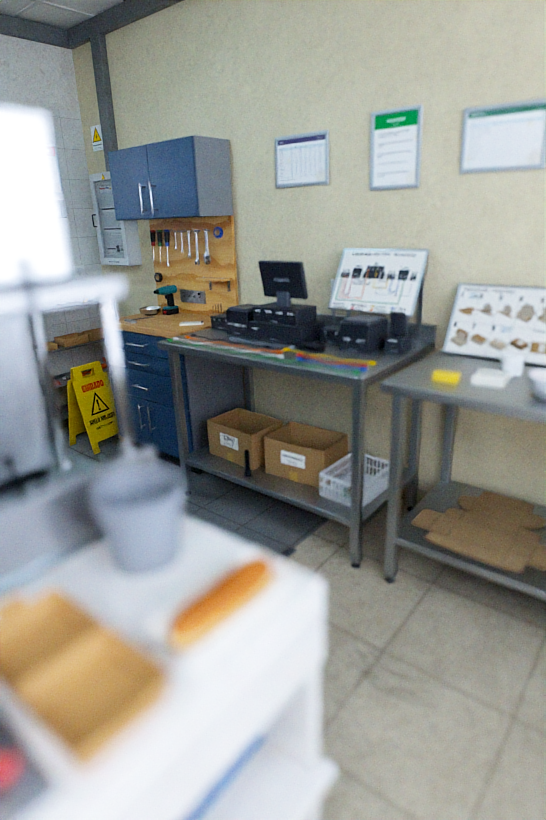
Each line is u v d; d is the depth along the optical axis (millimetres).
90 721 639
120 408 1035
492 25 1899
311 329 2433
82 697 673
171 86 2976
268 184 2748
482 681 1677
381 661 1773
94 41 3203
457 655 1783
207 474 3144
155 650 747
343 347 2280
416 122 2173
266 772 1008
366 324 2186
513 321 2057
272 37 2483
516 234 2061
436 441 2556
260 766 1020
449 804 1321
